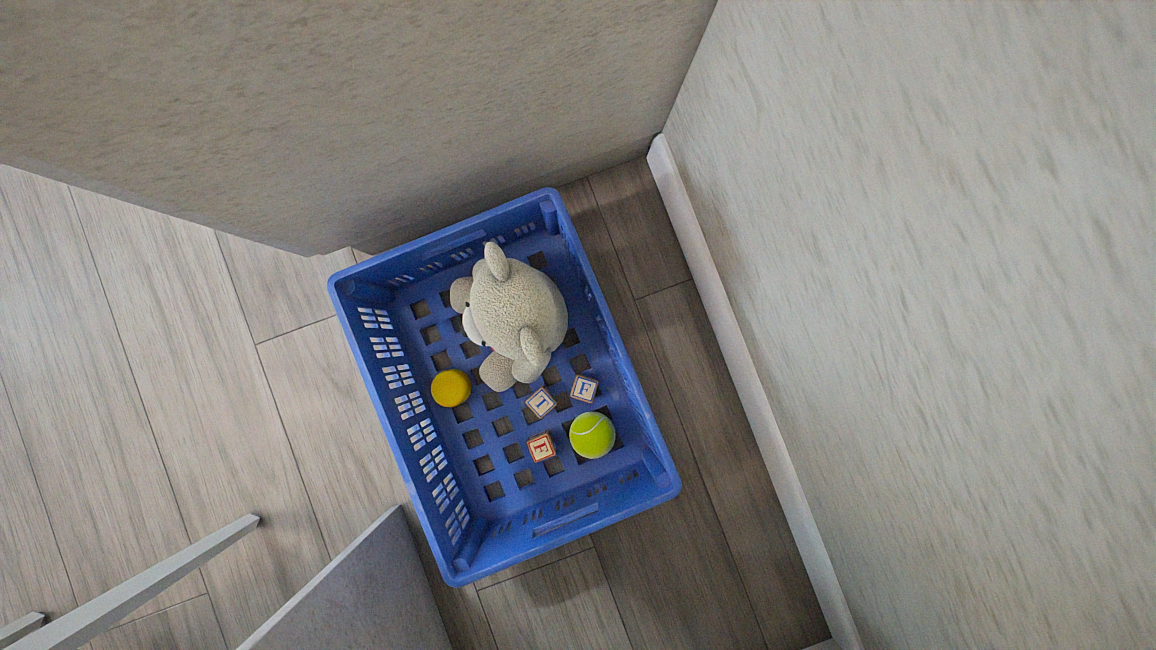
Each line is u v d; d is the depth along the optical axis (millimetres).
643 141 695
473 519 714
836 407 478
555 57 410
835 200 361
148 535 737
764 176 449
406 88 377
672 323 747
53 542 737
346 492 739
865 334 386
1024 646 339
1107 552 250
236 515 738
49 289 751
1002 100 219
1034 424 265
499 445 729
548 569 734
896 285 330
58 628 458
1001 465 298
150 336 748
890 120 284
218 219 469
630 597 733
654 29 423
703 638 730
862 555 546
